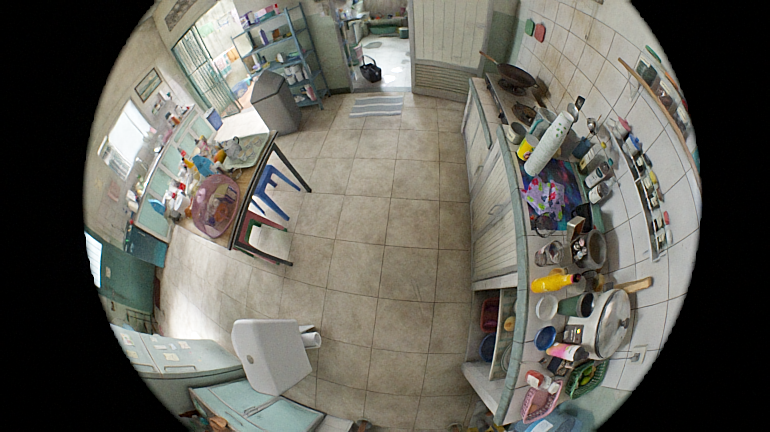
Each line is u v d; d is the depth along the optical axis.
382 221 1.563
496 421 0.291
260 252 1.063
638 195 0.286
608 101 0.441
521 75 1.090
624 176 0.419
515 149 0.790
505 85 1.146
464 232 1.465
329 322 1.225
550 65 0.868
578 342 0.298
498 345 0.712
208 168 0.843
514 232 0.716
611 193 0.516
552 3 0.497
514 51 1.357
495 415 0.323
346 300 1.301
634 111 0.279
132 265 0.808
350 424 0.726
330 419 0.740
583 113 0.672
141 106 0.827
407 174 1.741
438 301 1.252
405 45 3.198
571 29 0.483
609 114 0.460
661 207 0.182
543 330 0.432
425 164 1.775
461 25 1.293
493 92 1.155
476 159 1.389
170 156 1.558
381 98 2.278
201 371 0.453
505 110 1.008
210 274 1.401
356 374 1.020
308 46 1.729
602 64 0.382
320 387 0.951
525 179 0.715
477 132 1.348
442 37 1.489
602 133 0.546
